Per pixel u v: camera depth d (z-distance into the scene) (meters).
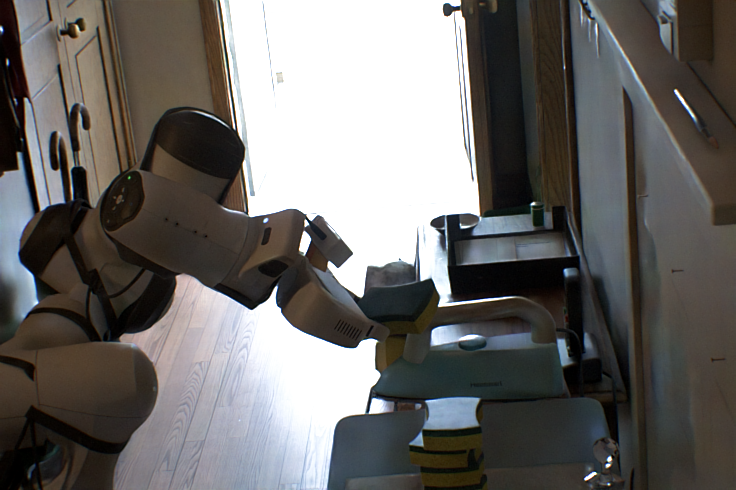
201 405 4.221
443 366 2.139
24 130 3.956
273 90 6.739
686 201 1.487
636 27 1.793
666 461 1.943
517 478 1.884
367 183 6.073
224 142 1.601
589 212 3.040
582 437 1.978
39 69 4.484
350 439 2.039
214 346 4.618
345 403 4.139
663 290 1.829
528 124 5.317
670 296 1.770
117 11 5.536
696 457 1.665
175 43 5.571
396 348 4.098
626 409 2.612
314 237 1.598
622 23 1.822
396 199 5.809
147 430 4.102
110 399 1.656
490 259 2.923
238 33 5.915
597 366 2.363
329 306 1.520
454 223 3.056
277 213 1.544
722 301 1.406
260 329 4.711
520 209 4.741
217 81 5.602
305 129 6.980
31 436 1.650
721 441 1.481
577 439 1.974
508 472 1.900
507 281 2.781
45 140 4.498
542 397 2.120
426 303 1.606
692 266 1.576
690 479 1.729
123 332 1.964
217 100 5.628
